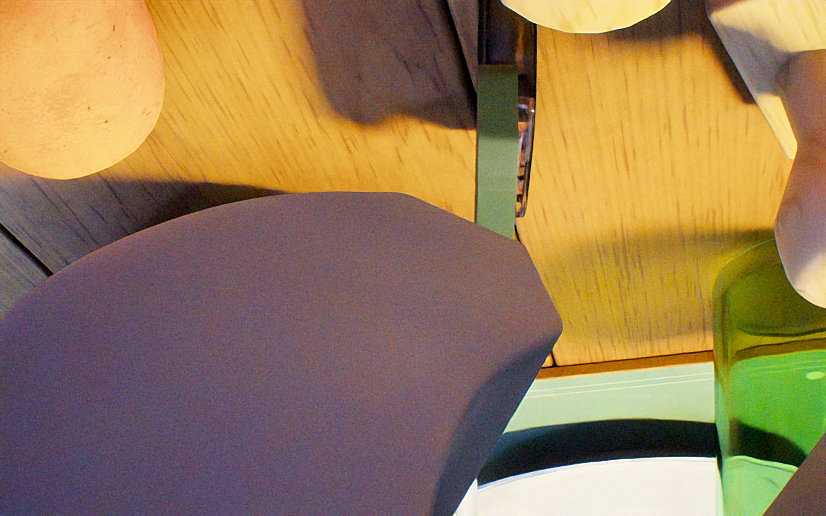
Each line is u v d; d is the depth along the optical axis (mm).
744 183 279
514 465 476
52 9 166
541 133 262
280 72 244
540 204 291
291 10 225
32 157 196
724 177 277
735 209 291
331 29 231
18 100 179
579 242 309
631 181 280
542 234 305
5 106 180
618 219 297
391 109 256
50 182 287
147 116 206
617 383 389
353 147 270
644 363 378
